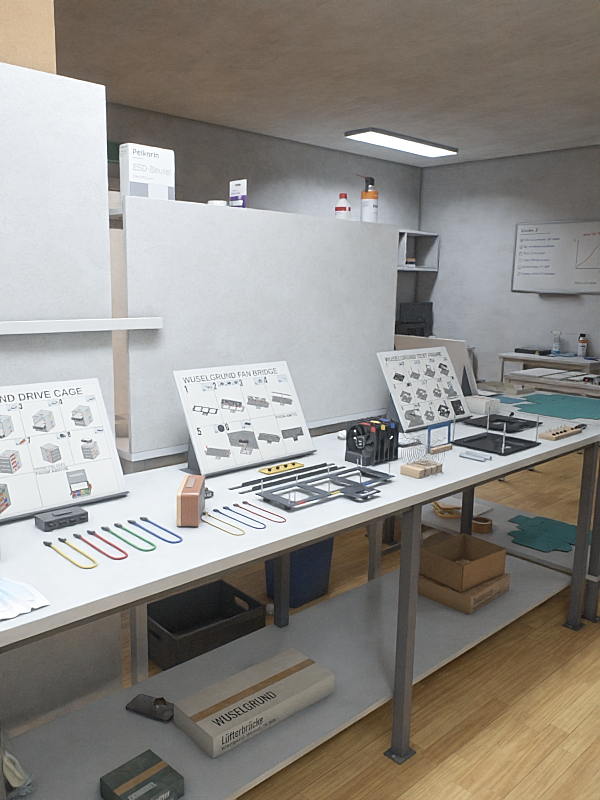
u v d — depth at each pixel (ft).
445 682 7.899
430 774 6.417
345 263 8.095
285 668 6.624
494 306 21.766
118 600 3.978
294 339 7.700
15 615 3.659
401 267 21.854
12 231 5.414
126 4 9.781
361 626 7.847
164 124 16.306
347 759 6.597
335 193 20.560
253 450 6.685
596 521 9.224
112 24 10.567
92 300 5.962
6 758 4.792
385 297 8.691
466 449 7.541
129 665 8.124
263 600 9.834
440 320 23.340
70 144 5.633
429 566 8.564
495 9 9.712
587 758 6.674
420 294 23.838
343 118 16.390
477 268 22.070
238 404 6.767
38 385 5.532
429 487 6.115
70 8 9.966
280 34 10.861
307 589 9.704
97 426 5.731
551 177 19.945
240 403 6.787
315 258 7.744
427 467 6.461
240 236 6.971
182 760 5.613
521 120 16.256
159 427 6.627
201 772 5.480
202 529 4.988
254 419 6.829
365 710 6.332
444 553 8.979
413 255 23.546
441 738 6.927
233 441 6.570
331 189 20.421
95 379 5.874
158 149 6.569
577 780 6.375
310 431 8.235
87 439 5.634
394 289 8.792
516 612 8.252
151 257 6.301
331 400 8.269
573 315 19.906
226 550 4.611
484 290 21.968
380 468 6.708
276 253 7.335
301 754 5.778
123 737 5.879
